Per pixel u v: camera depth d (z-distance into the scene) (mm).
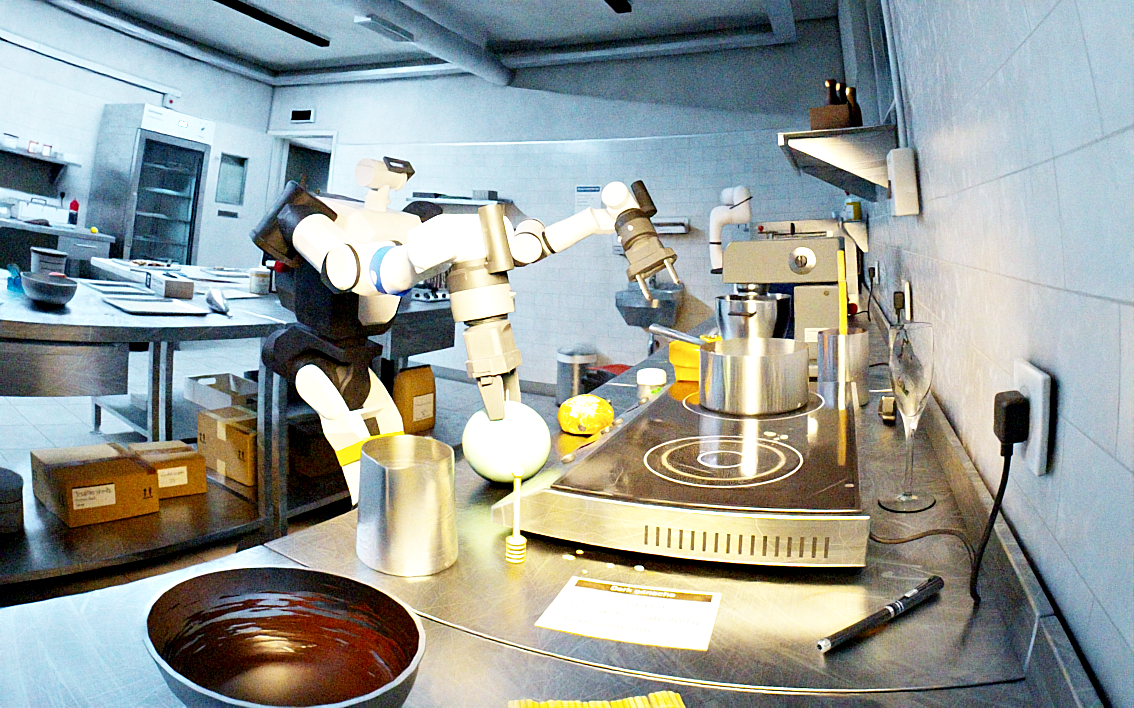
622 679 287
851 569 420
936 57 820
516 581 437
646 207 1439
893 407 848
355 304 1171
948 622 294
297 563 415
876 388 1096
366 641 286
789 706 236
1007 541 330
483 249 822
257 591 296
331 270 930
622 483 556
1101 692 127
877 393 1057
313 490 1723
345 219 1193
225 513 1391
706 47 4485
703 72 4576
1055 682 155
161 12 4609
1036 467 312
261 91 6058
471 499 628
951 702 197
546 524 526
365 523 451
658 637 342
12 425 1700
